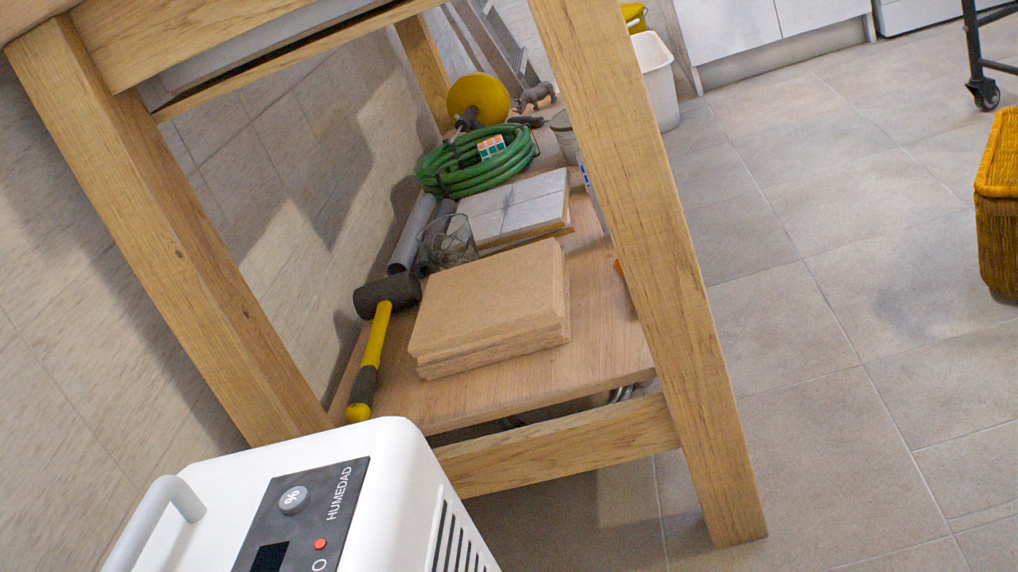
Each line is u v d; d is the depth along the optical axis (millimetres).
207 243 759
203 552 436
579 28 594
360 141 1568
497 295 1000
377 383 1028
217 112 1047
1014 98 1556
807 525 859
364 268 1402
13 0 566
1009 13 1462
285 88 1287
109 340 721
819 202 1494
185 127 958
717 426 785
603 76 612
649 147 639
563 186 1300
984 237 1002
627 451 838
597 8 585
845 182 1523
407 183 1788
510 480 870
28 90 642
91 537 621
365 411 947
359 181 1500
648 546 926
